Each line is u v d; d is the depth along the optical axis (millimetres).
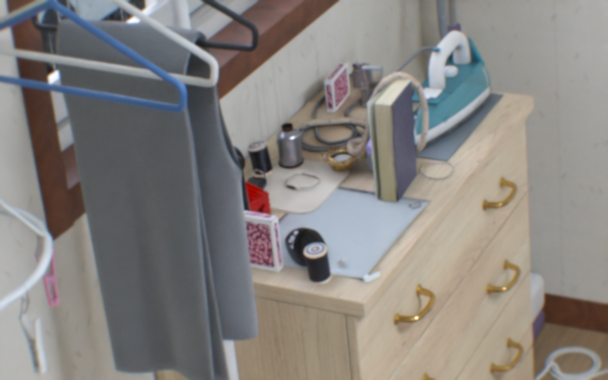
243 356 2593
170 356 2336
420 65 3642
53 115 2358
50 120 2353
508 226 3042
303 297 2469
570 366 3609
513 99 3020
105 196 2249
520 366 3223
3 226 2290
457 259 2808
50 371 2442
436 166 2800
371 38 3379
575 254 3670
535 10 3448
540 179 3630
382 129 2640
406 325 2627
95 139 2219
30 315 2377
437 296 2741
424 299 2686
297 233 2555
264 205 2670
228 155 2169
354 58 3313
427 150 2855
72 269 2466
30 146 2328
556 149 3574
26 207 2337
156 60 2109
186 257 2207
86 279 2505
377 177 2698
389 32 3461
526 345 3242
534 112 3562
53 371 2449
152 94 2122
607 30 3378
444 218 2672
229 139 2174
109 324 2344
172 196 2177
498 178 2956
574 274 3695
